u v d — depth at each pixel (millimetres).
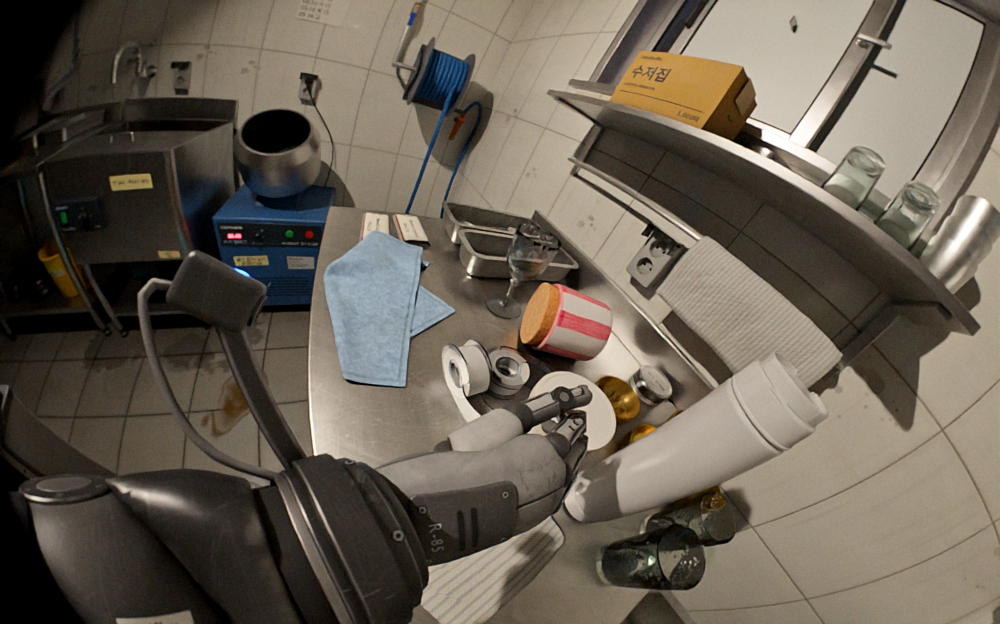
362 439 218
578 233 715
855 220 179
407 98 895
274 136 674
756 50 331
